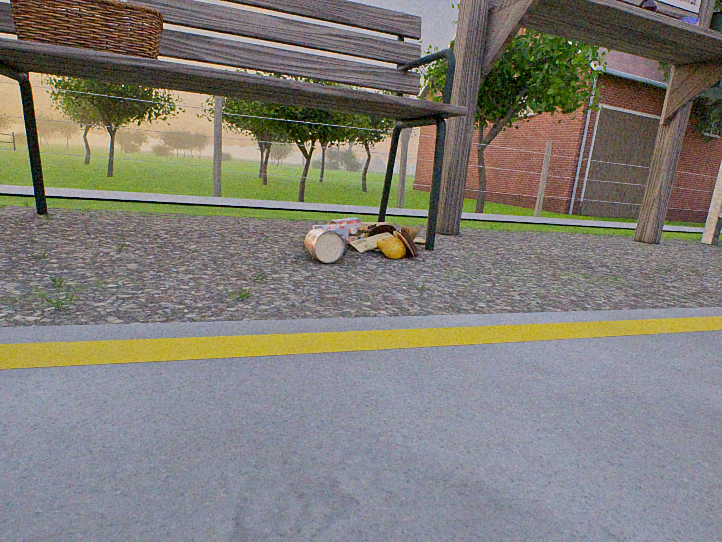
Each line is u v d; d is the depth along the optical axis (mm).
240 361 537
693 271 1549
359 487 344
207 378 489
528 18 1720
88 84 10824
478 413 469
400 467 372
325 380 510
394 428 427
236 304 758
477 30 1727
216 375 498
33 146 1392
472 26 1717
